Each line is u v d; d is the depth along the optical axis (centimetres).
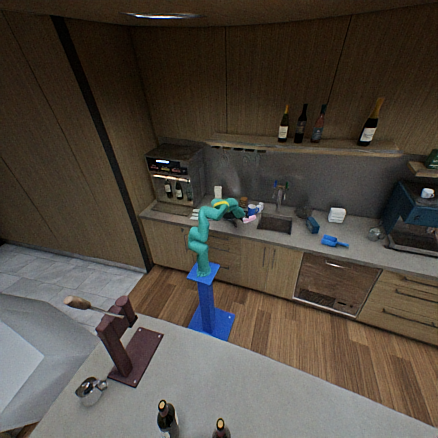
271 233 223.2
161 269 306.8
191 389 125.8
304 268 222.7
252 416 117.7
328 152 189.6
